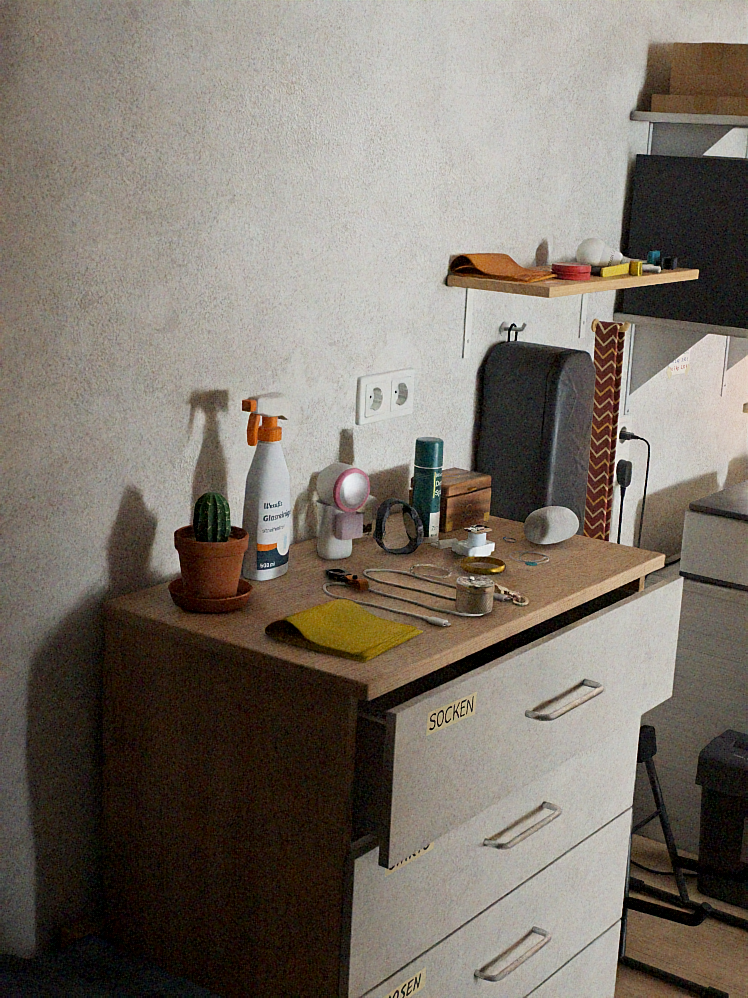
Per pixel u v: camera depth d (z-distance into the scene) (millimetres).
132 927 2146
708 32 3268
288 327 2314
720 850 3213
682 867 3145
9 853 2044
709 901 3239
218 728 1978
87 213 1949
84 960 1930
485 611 2080
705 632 3336
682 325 3063
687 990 2900
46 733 2059
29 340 1910
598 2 2876
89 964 1918
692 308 3052
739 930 3128
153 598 2089
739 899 3212
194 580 2044
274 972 1993
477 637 1999
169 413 2138
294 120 2238
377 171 2421
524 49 2700
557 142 2849
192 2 2029
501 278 2584
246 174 2176
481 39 2587
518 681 2031
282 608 2074
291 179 2257
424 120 2498
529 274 2609
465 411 2761
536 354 2729
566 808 2337
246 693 1938
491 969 2233
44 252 1903
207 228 2132
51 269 1918
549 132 2819
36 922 2110
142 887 2119
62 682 2065
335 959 1925
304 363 2361
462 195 2627
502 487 2783
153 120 2012
